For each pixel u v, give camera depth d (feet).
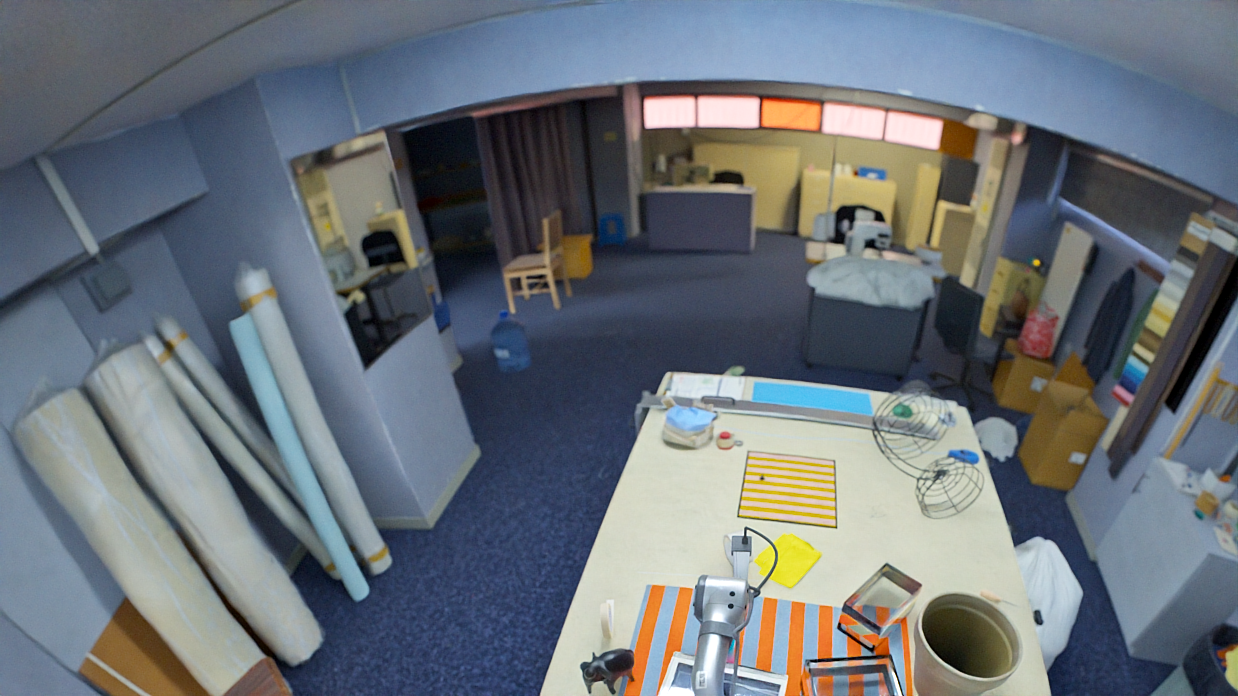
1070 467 9.619
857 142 16.646
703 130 16.994
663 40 3.765
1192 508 6.233
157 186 3.051
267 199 4.020
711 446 5.927
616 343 13.177
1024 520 9.501
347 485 7.367
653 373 12.135
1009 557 5.090
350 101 4.012
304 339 5.878
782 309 14.631
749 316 14.233
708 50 3.855
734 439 5.917
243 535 6.201
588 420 10.987
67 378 3.570
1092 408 8.960
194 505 5.389
